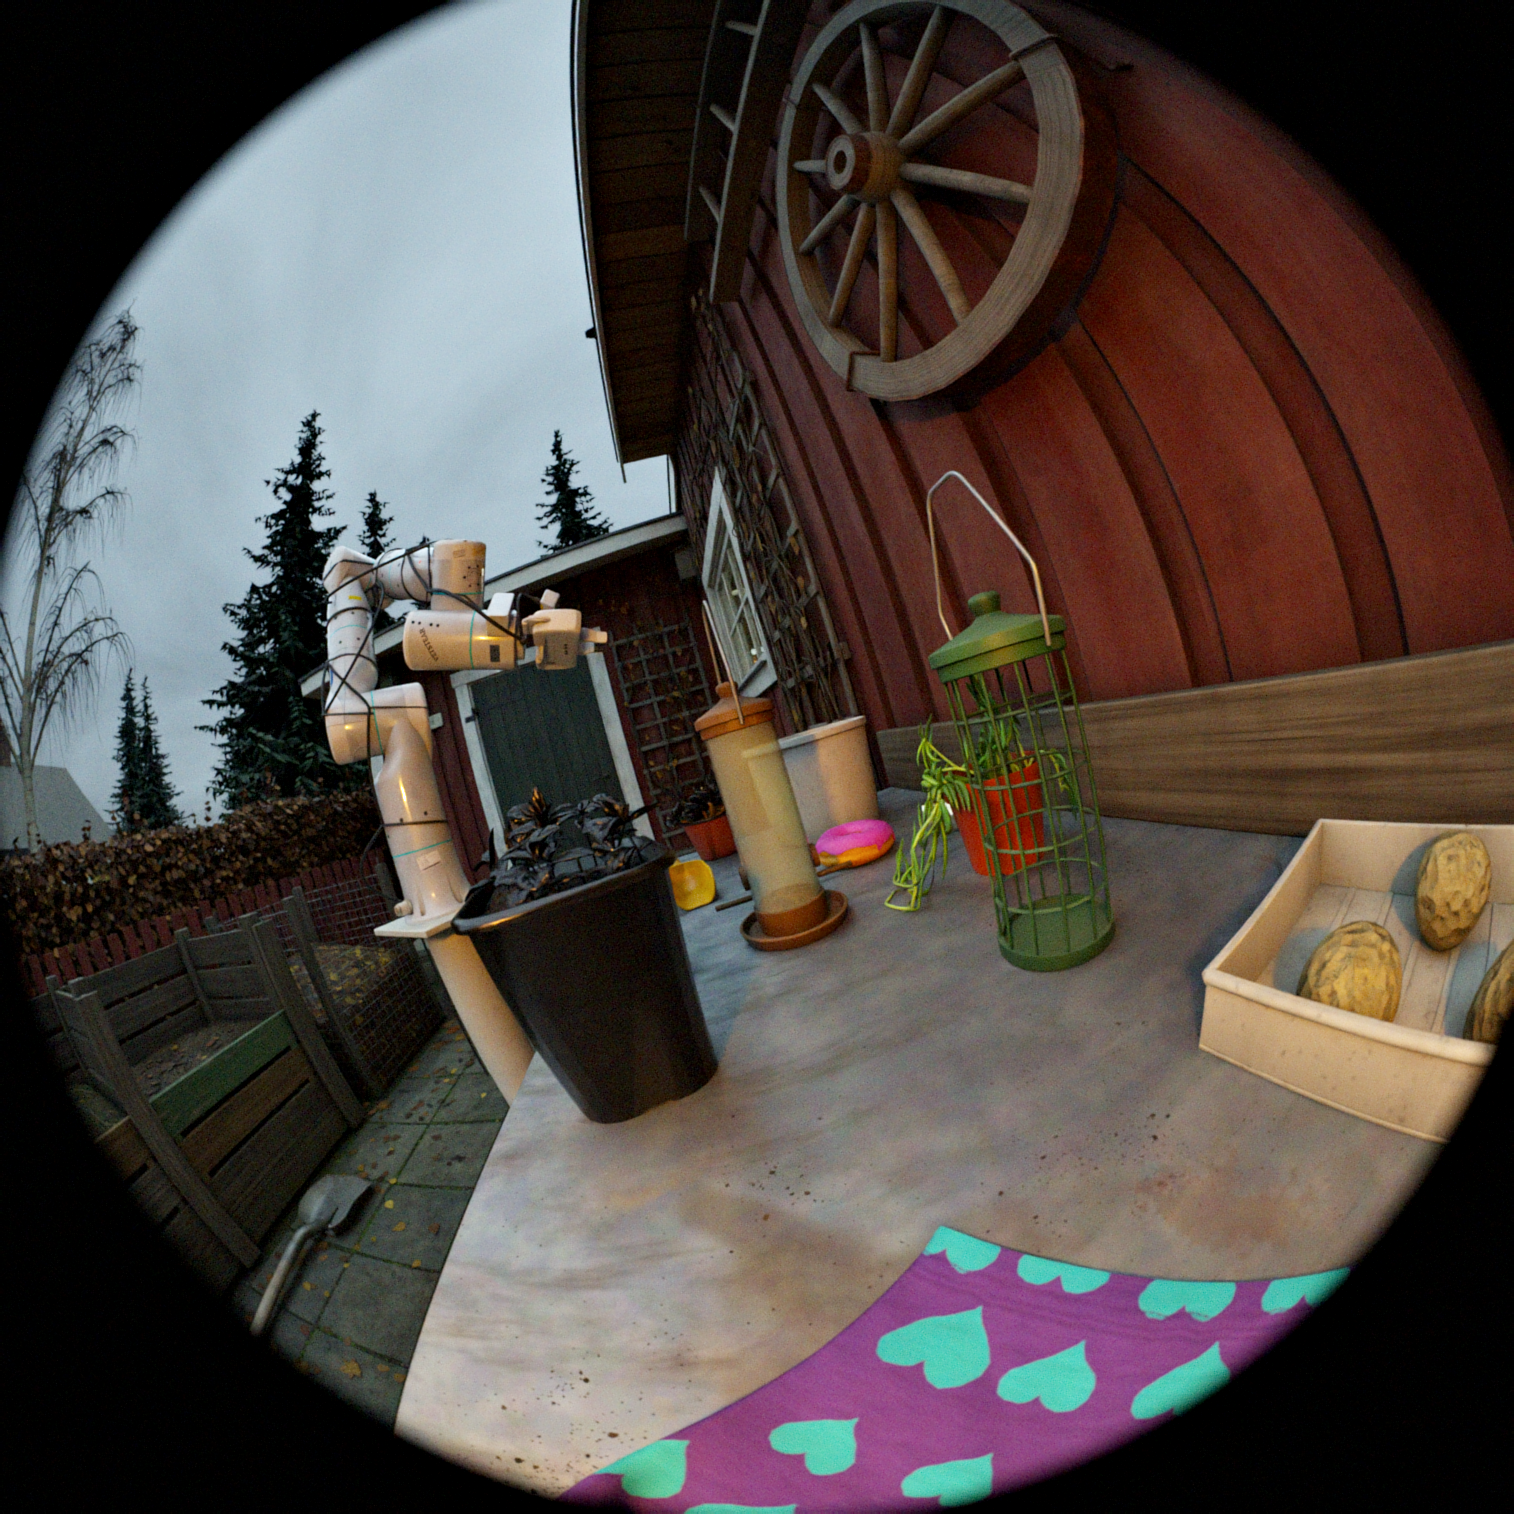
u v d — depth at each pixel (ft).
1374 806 0.444
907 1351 0.176
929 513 0.945
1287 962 0.412
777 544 4.104
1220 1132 0.259
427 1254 1.604
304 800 8.801
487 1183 0.491
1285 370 0.424
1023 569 1.590
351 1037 4.014
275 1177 1.446
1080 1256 0.218
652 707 11.163
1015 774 1.220
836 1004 0.941
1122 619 1.223
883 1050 0.739
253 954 3.062
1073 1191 0.312
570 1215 0.439
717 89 1.261
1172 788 1.088
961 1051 0.664
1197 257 0.442
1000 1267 0.249
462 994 2.205
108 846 2.327
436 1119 3.636
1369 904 0.343
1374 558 0.401
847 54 0.556
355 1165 2.466
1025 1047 0.609
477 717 10.371
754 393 3.790
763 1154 0.552
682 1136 0.621
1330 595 0.535
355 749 2.098
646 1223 0.429
